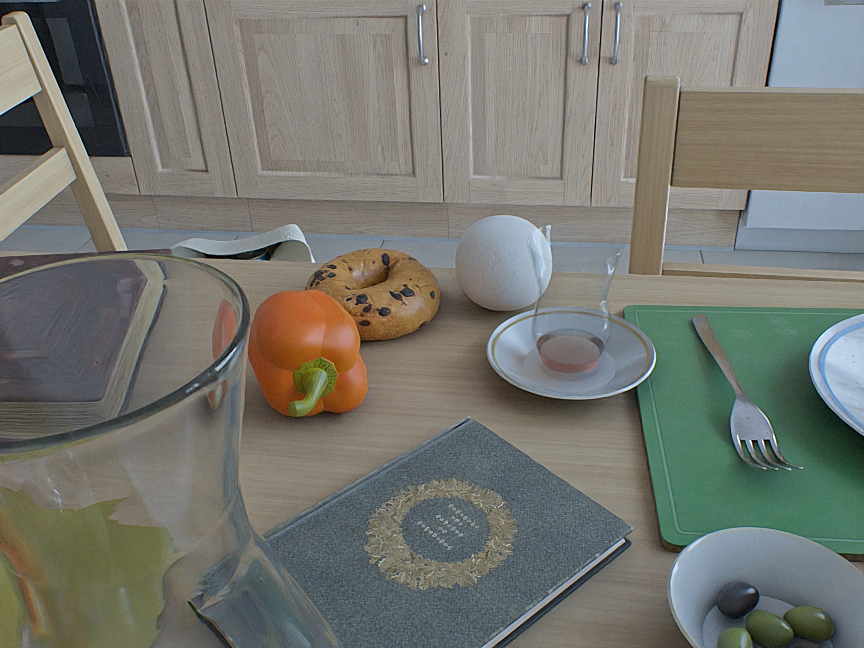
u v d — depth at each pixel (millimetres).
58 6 2205
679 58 2058
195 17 2189
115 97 2362
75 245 2567
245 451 532
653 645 399
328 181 2372
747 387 558
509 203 2322
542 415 551
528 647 401
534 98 2163
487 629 392
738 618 398
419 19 2064
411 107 2227
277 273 737
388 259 678
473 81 2171
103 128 2367
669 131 750
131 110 2353
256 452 531
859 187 744
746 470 490
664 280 698
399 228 2487
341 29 2150
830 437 512
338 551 436
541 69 2123
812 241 2321
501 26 2087
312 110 2272
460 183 2314
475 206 2413
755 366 578
